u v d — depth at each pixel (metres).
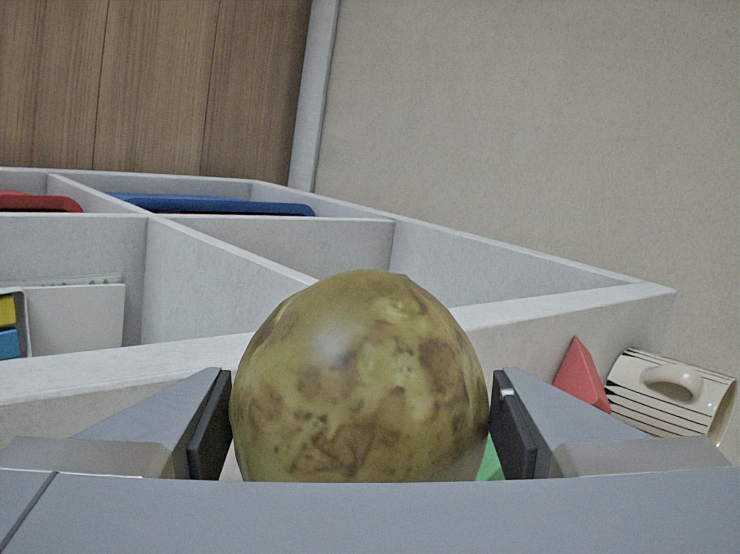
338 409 0.102
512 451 0.114
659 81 0.692
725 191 0.648
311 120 1.128
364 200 1.057
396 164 1.000
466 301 0.772
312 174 1.137
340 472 0.103
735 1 0.620
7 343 0.509
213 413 0.115
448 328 0.118
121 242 0.587
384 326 0.108
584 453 0.089
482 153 0.881
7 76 0.796
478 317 0.385
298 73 1.138
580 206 0.779
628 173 0.730
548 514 0.068
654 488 0.071
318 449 0.103
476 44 0.875
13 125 0.820
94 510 0.067
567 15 0.770
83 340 0.574
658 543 0.062
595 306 0.479
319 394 0.102
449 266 0.788
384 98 1.011
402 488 0.073
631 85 0.718
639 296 0.546
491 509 0.069
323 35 1.094
